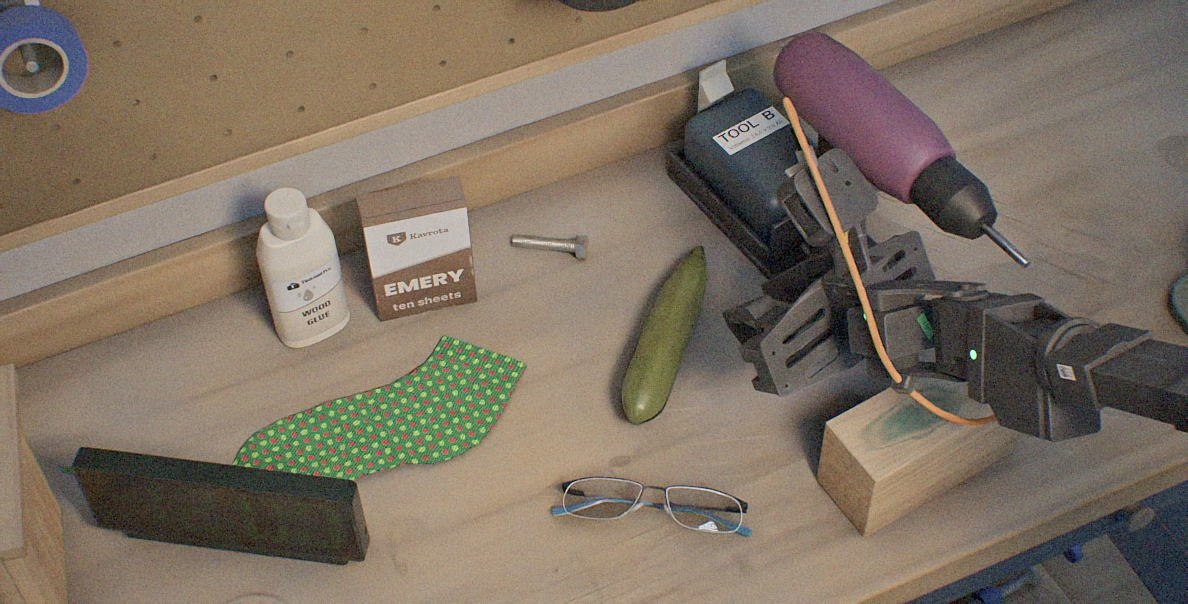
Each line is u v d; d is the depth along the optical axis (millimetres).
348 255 1307
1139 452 1183
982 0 1412
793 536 1146
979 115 1388
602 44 1245
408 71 1184
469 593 1124
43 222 1142
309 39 1124
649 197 1339
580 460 1187
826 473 1152
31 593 1042
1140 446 1186
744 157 1274
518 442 1197
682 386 1225
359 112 1193
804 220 1049
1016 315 972
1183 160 1353
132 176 1146
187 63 1096
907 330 1034
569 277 1290
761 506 1161
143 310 1256
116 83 1083
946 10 1402
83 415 1218
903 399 1127
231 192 1231
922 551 1137
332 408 1211
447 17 1163
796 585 1123
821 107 1137
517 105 1293
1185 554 1996
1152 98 1397
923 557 1134
